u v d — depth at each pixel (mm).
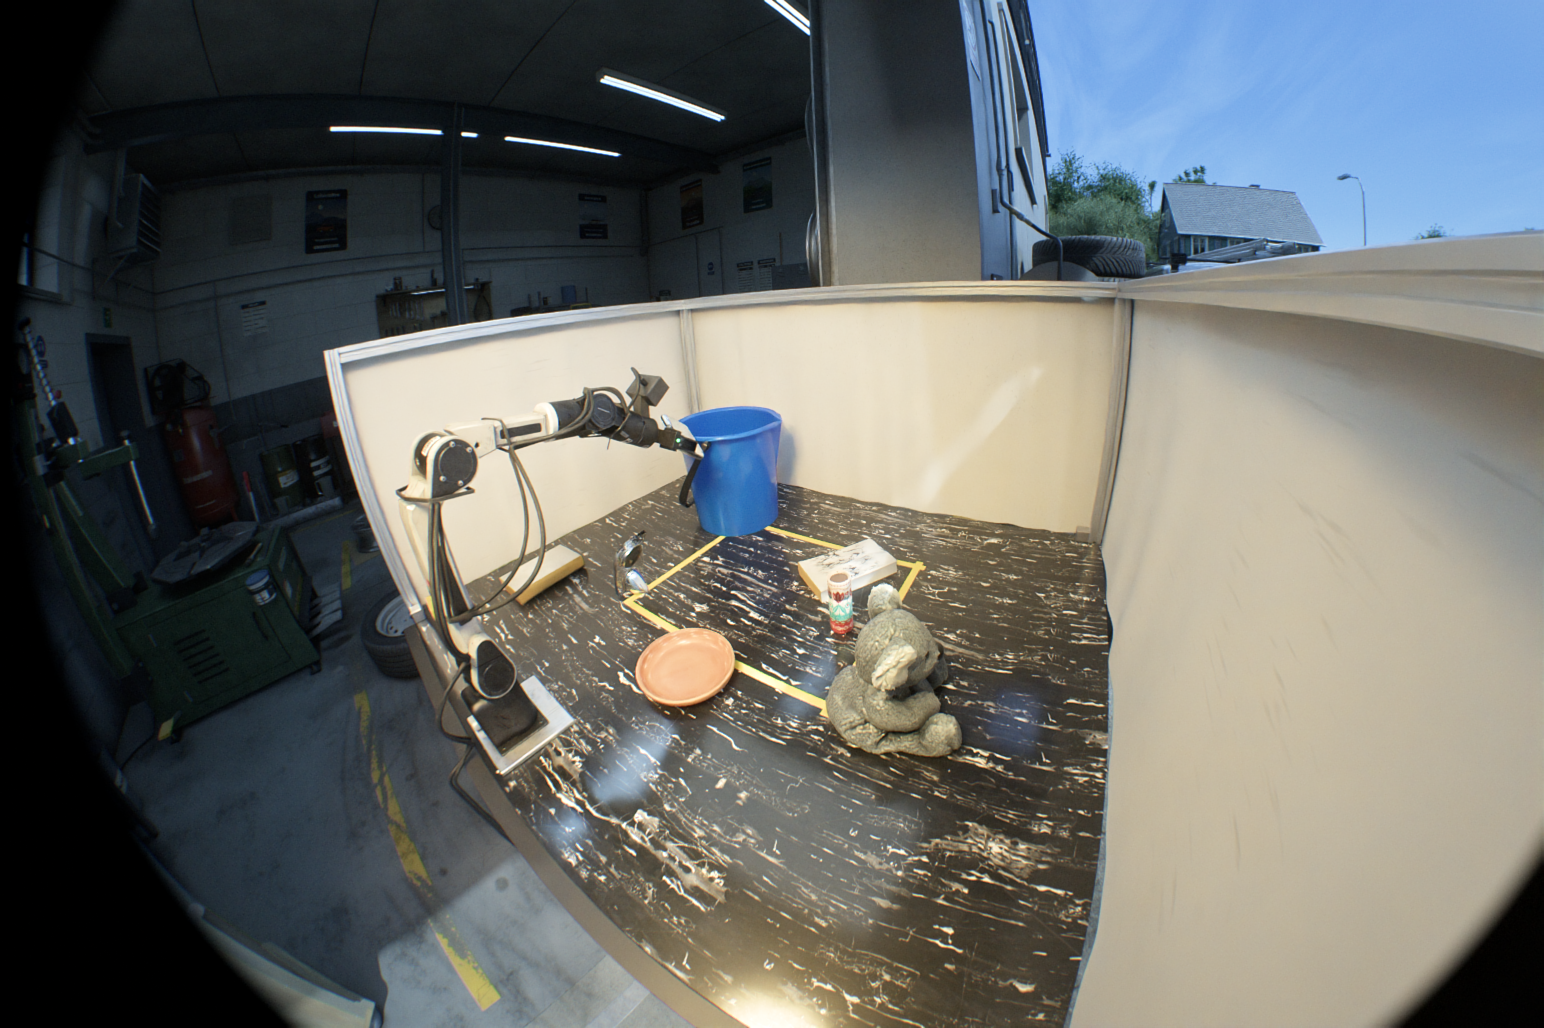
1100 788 324
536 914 432
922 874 268
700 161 4990
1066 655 548
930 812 341
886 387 1030
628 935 180
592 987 295
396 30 1163
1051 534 894
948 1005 130
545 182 4593
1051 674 518
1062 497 879
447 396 677
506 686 372
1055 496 889
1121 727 369
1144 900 141
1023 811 322
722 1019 116
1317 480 143
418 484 333
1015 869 256
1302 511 153
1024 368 865
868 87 990
